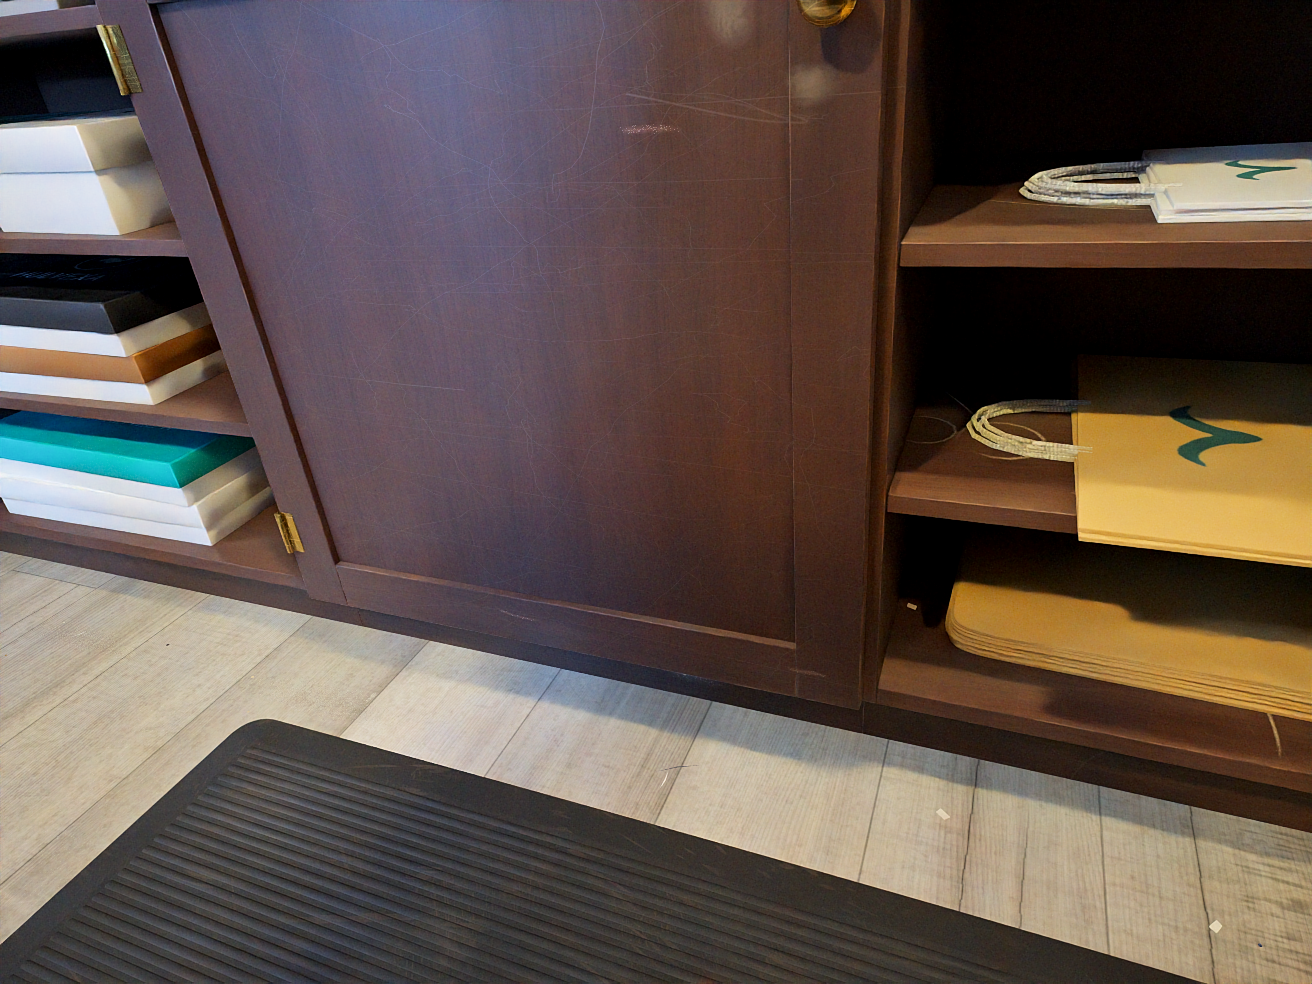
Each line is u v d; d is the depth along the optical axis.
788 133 0.535
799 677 0.738
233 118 0.691
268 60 0.653
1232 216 0.521
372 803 0.810
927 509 0.642
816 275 0.563
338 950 0.683
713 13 0.519
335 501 0.873
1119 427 0.691
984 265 0.545
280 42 0.642
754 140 0.545
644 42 0.542
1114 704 0.696
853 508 0.637
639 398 0.672
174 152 0.721
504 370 0.710
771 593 0.715
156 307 0.953
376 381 0.771
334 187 0.686
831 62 0.500
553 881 0.716
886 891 0.686
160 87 0.694
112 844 0.802
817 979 0.627
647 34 0.539
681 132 0.560
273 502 1.143
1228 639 0.703
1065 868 0.691
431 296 0.702
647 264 0.614
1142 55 0.724
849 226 0.540
